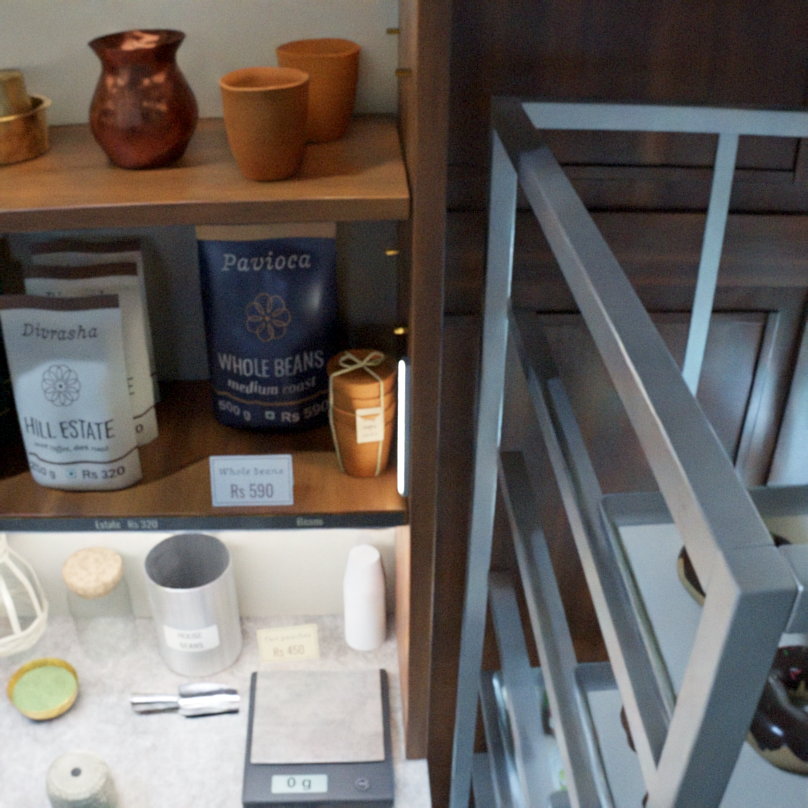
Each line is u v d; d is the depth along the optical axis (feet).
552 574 3.056
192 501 2.985
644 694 1.885
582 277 1.855
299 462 3.163
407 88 2.584
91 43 2.539
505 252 3.133
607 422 3.959
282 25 2.951
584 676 2.648
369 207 2.456
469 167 3.347
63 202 2.434
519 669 3.486
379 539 4.047
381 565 4.122
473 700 4.248
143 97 2.504
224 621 3.856
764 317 3.714
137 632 4.148
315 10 2.932
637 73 3.212
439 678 4.704
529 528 3.249
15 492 3.005
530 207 3.456
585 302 1.837
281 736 3.573
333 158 2.700
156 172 2.616
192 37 2.953
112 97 2.507
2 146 2.673
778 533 2.285
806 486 2.347
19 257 3.306
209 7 2.907
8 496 2.987
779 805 1.630
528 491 3.421
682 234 3.500
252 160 2.485
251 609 4.222
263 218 2.456
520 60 3.175
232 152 2.527
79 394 2.848
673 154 3.371
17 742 3.603
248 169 2.518
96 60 2.968
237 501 2.969
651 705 1.861
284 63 2.692
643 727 1.727
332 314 3.167
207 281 3.081
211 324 3.140
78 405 2.862
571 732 2.522
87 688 3.863
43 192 2.502
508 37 3.132
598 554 2.249
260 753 3.502
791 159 3.394
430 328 2.631
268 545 4.035
